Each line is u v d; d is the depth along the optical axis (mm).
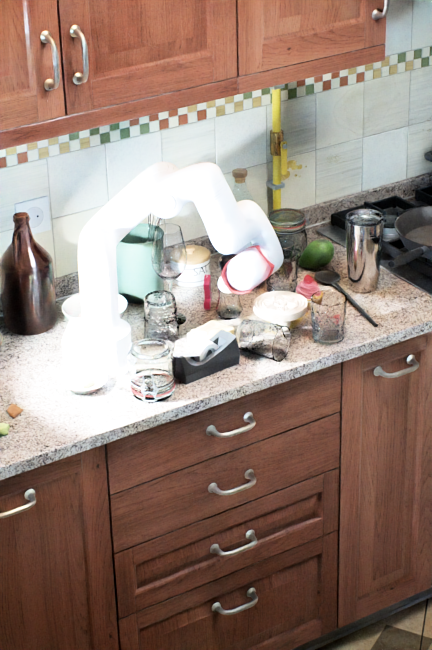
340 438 3308
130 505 3043
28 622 3019
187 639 3290
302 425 3226
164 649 3263
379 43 3249
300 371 3114
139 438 2986
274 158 3589
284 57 3125
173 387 3003
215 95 3069
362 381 3272
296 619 3466
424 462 3489
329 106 3659
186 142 3470
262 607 3383
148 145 3416
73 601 3064
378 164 3820
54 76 2806
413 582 3643
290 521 3323
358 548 3489
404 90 3771
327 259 3481
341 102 3675
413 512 3551
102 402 2995
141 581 3152
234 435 3125
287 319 3181
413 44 3728
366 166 3801
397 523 3524
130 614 3168
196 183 2937
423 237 3543
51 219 3355
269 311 3195
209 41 3013
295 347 3177
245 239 3008
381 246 3363
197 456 3091
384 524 3500
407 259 3303
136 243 3439
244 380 3055
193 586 3234
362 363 3248
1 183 3247
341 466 3340
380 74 3707
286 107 3589
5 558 2922
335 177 3759
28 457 2818
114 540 3057
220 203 2959
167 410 2959
